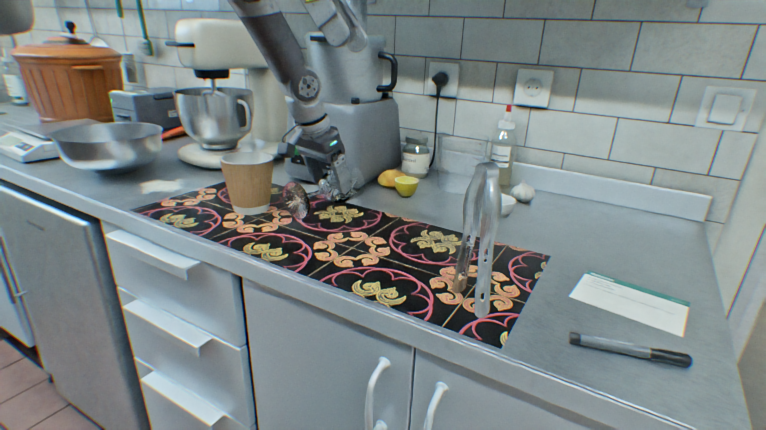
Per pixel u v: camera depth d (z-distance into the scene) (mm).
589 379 491
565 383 492
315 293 657
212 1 1486
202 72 1105
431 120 1220
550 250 794
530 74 1038
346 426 740
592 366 511
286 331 738
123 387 1180
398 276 680
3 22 231
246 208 871
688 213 965
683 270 745
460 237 825
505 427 566
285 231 815
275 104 1287
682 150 945
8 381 1609
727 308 1008
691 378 500
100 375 1240
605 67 968
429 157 1158
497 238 832
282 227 831
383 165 1123
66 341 1291
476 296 577
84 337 1206
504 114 1113
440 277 683
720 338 573
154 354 1032
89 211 944
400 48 1197
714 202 947
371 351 648
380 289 643
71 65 1477
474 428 594
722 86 876
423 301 619
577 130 1038
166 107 1514
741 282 980
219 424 979
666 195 975
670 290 681
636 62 936
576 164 1064
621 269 738
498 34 1058
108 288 1063
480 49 1091
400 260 729
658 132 957
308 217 881
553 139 1072
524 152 1119
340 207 940
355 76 995
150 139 1062
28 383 1605
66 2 1915
